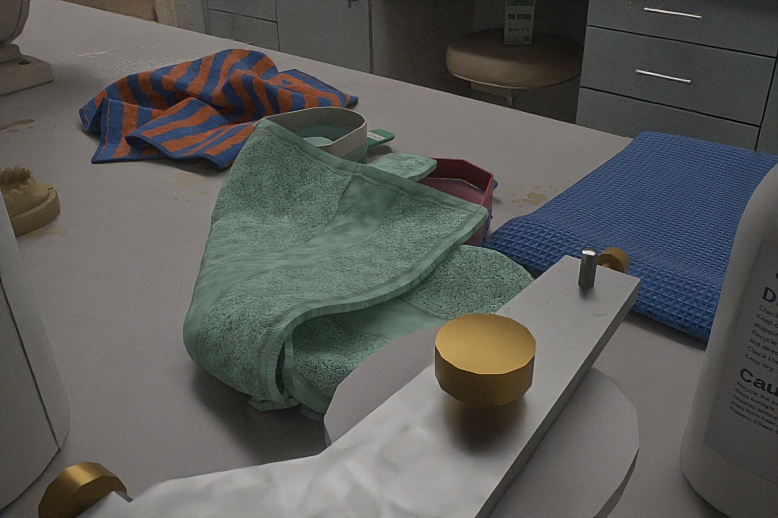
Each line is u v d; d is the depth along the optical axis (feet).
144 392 1.128
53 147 2.003
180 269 1.438
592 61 6.192
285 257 1.290
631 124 6.189
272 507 0.479
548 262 1.356
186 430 1.056
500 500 0.510
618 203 1.586
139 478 0.979
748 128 5.555
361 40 7.850
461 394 0.532
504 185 1.734
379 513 0.474
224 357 1.063
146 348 1.223
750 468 0.833
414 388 0.578
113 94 2.123
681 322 1.205
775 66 5.285
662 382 1.124
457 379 0.527
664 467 0.977
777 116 5.378
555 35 7.915
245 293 1.118
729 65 5.461
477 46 7.534
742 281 0.774
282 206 1.492
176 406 1.100
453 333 0.553
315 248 1.352
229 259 1.290
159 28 3.155
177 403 1.106
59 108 2.283
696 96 5.724
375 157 1.891
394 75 8.268
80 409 1.097
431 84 8.838
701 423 0.883
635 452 0.545
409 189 1.364
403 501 0.482
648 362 1.166
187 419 1.076
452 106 2.213
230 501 0.484
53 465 1.000
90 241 1.542
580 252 1.351
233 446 1.028
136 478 0.979
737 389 0.811
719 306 0.834
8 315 0.893
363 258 1.264
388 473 0.503
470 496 0.484
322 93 2.175
